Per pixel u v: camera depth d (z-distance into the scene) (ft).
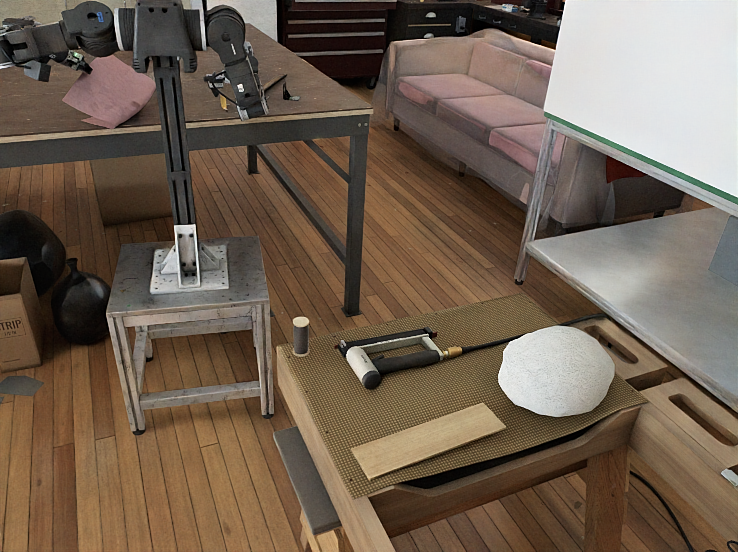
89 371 7.068
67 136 5.722
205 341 7.651
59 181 11.637
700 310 7.426
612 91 6.804
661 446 3.973
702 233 9.291
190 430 6.362
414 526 4.650
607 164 9.386
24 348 6.908
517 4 16.825
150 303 5.610
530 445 3.819
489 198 11.935
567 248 8.654
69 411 6.511
